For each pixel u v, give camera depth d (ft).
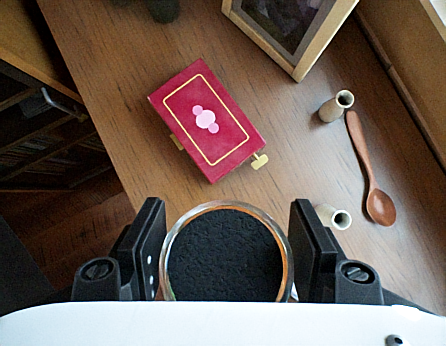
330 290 0.292
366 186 1.623
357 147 1.614
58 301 0.274
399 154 1.630
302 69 1.561
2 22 1.621
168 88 1.484
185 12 1.741
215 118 1.463
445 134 1.421
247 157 1.451
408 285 1.573
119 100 1.712
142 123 1.696
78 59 1.741
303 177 1.639
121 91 1.716
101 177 4.748
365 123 1.651
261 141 1.445
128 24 1.748
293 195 1.633
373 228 1.603
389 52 1.600
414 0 1.157
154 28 1.740
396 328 0.175
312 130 1.658
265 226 0.385
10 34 1.642
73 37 1.754
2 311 3.445
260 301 0.360
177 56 1.721
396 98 1.656
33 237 4.708
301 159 1.647
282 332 0.170
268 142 1.661
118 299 0.253
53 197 4.749
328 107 1.502
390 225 1.536
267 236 0.382
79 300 0.252
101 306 0.187
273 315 0.182
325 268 0.310
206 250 0.379
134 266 0.311
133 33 1.742
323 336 0.168
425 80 1.378
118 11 1.757
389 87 1.663
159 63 1.722
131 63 1.728
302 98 1.675
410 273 1.578
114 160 1.684
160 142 1.683
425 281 1.572
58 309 0.186
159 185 1.664
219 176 1.441
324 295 0.299
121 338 0.166
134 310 0.184
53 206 4.738
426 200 1.605
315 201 1.626
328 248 0.309
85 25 1.757
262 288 0.365
